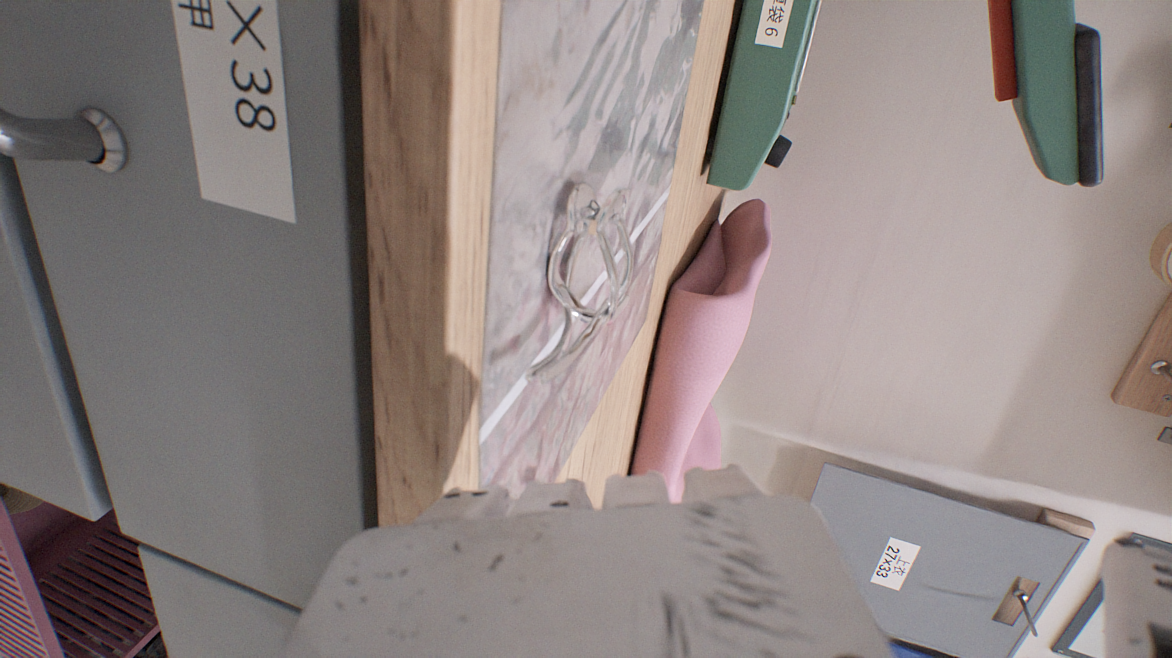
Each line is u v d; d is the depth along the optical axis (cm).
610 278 24.9
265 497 28.5
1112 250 77.9
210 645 35.6
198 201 22.6
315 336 23.6
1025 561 93.8
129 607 85.4
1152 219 75.3
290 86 19.6
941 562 97.9
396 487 22.5
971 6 72.3
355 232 21.7
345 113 19.7
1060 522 91.7
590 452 44.2
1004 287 83.2
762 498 11.9
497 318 22.2
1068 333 83.2
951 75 75.6
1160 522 89.5
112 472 31.4
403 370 20.2
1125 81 70.9
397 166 17.3
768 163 60.2
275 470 27.5
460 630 9.6
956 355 88.6
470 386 21.6
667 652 8.9
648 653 8.9
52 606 83.8
